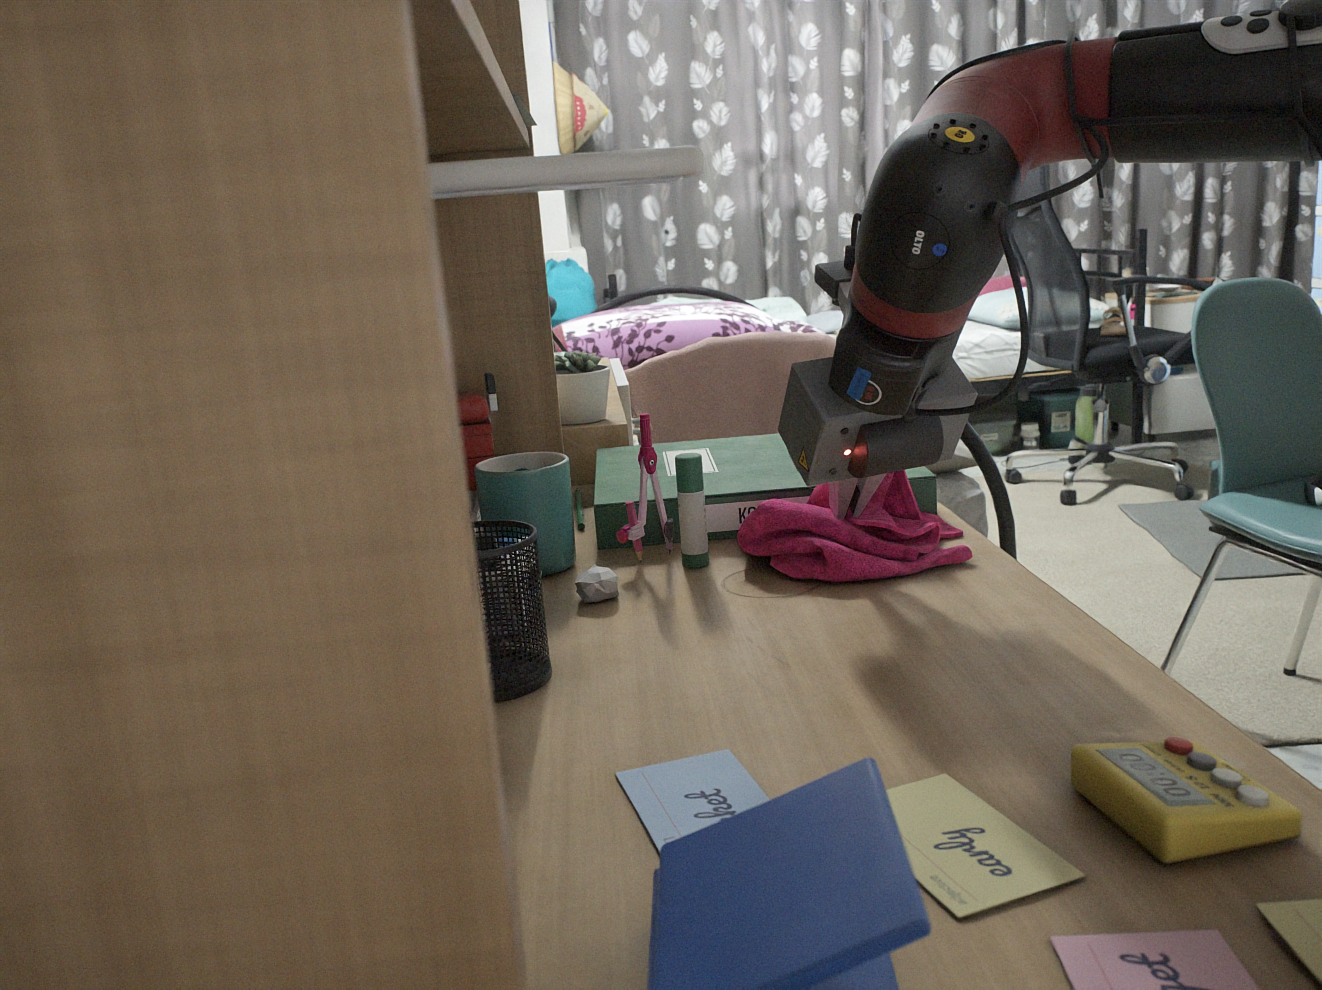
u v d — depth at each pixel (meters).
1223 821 0.495
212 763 0.264
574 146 4.612
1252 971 0.429
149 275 0.238
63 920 0.270
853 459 0.847
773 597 0.881
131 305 0.239
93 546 0.250
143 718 0.260
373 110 0.234
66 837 0.265
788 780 0.598
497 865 0.276
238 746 0.264
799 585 0.904
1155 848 0.498
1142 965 0.434
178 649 0.257
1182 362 3.669
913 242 0.704
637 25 4.836
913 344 0.759
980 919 0.472
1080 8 4.980
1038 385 4.384
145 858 0.268
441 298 0.255
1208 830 0.494
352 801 0.269
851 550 0.903
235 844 0.269
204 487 0.249
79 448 0.245
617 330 3.438
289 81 0.232
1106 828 0.531
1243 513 1.991
